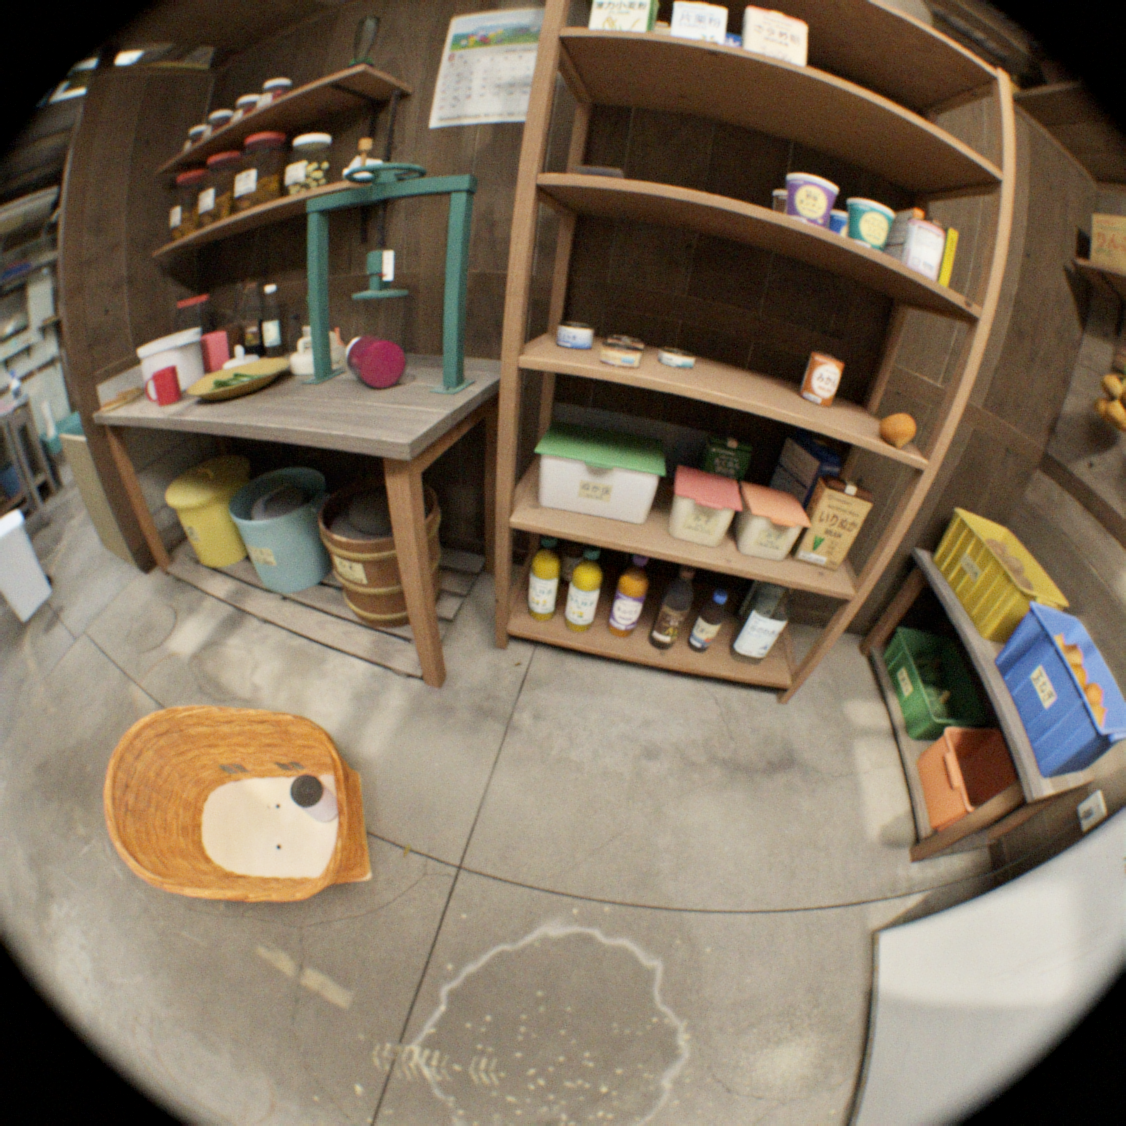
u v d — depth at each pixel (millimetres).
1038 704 501
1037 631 561
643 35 308
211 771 669
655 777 936
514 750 960
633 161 716
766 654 1165
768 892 687
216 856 548
